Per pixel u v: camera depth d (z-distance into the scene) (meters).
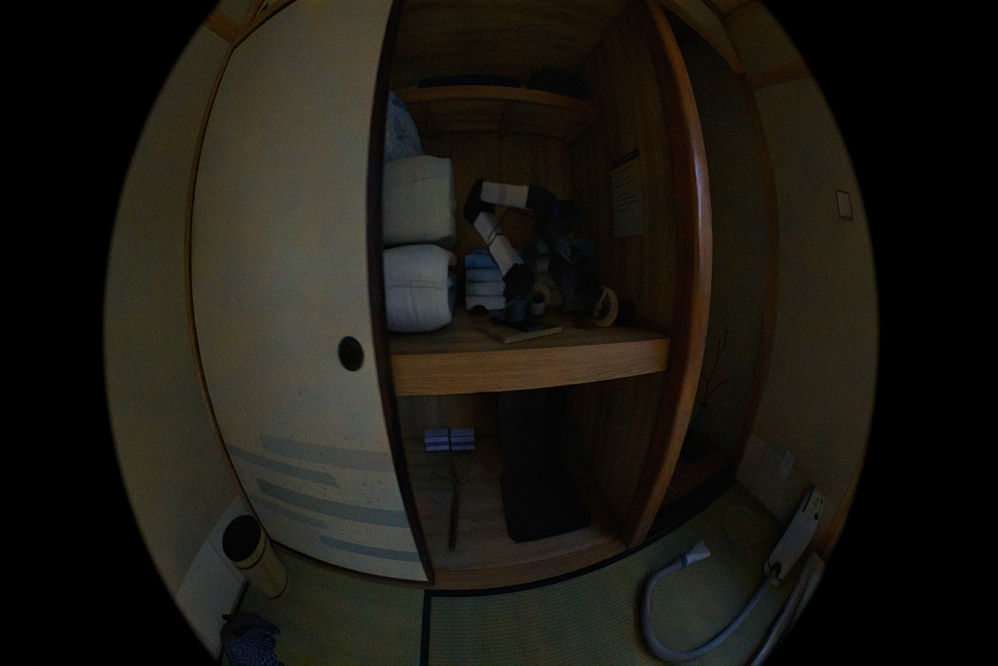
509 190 0.664
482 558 0.790
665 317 0.673
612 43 0.602
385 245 0.803
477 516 0.993
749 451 0.736
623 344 0.609
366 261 0.437
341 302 0.446
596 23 0.565
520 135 1.215
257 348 0.437
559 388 1.263
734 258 0.890
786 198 0.418
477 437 1.565
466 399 1.506
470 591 0.657
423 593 0.631
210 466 0.388
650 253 0.725
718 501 0.740
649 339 0.625
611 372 0.622
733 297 0.930
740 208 0.772
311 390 0.476
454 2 0.523
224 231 0.355
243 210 0.359
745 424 0.783
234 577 0.280
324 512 0.556
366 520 0.570
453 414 1.519
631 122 0.678
